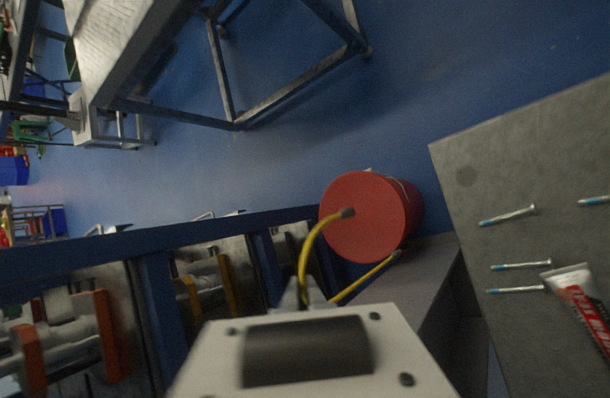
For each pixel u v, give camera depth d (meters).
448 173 0.302
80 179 3.742
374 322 0.145
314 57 1.306
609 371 0.230
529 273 0.267
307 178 1.400
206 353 0.132
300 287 0.234
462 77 0.952
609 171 0.229
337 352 0.113
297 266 1.226
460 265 0.994
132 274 0.608
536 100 0.841
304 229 1.192
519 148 0.263
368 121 1.174
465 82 0.948
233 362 0.125
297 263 1.232
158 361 0.602
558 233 0.252
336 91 1.253
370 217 0.831
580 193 0.241
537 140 0.255
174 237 0.647
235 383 0.113
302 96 1.370
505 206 0.274
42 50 4.300
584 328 0.236
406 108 1.075
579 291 0.235
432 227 1.058
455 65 0.961
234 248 0.929
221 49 1.709
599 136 0.230
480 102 0.928
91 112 1.952
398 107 1.093
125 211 2.892
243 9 1.561
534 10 0.824
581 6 0.765
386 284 0.688
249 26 1.545
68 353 0.612
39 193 5.488
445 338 0.797
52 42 3.926
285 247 1.230
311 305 0.178
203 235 0.709
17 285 0.809
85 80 1.002
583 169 0.238
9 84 1.909
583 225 0.241
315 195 1.380
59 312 1.056
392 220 0.791
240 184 1.723
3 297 0.782
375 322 0.145
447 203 0.306
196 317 0.834
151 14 0.701
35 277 0.448
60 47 3.719
